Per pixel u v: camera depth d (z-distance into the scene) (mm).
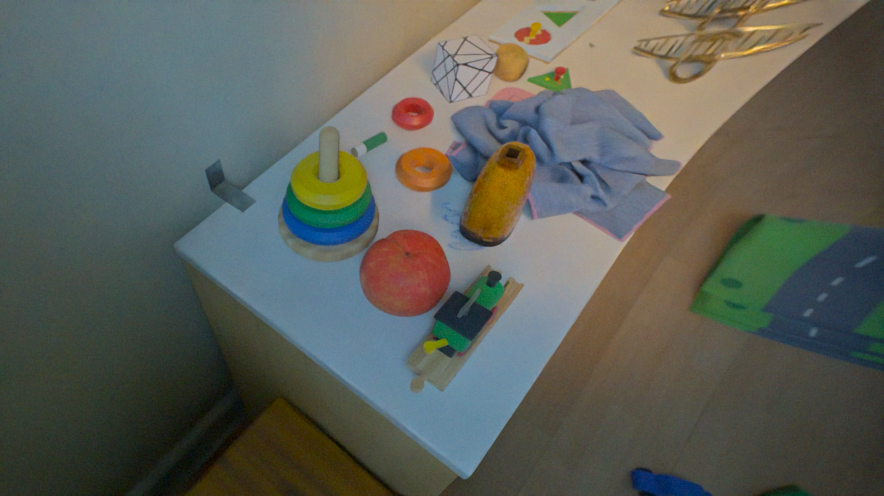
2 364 494
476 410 419
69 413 623
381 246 435
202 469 1010
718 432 994
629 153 516
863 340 1075
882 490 957
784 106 1485
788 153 1388
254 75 540
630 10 743
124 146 461
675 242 1255
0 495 607
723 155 1409
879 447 991
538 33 718
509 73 647
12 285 451
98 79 403
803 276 1150
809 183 1327
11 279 447
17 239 429
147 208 527
